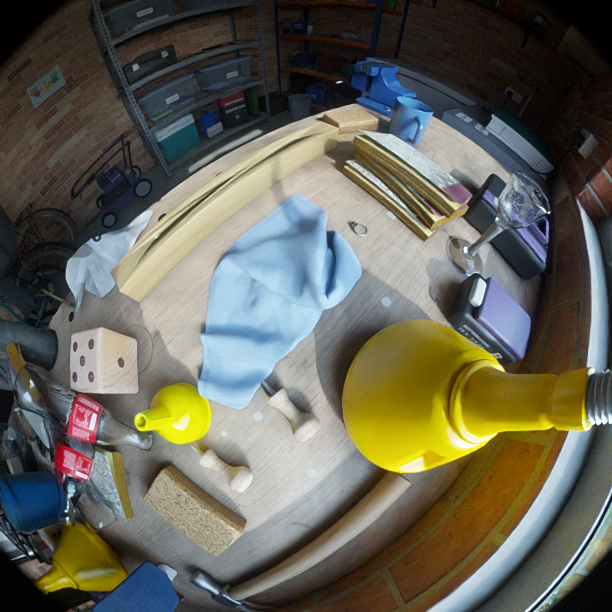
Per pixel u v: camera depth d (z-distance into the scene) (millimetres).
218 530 140
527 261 237
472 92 905
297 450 200
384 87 367
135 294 232
